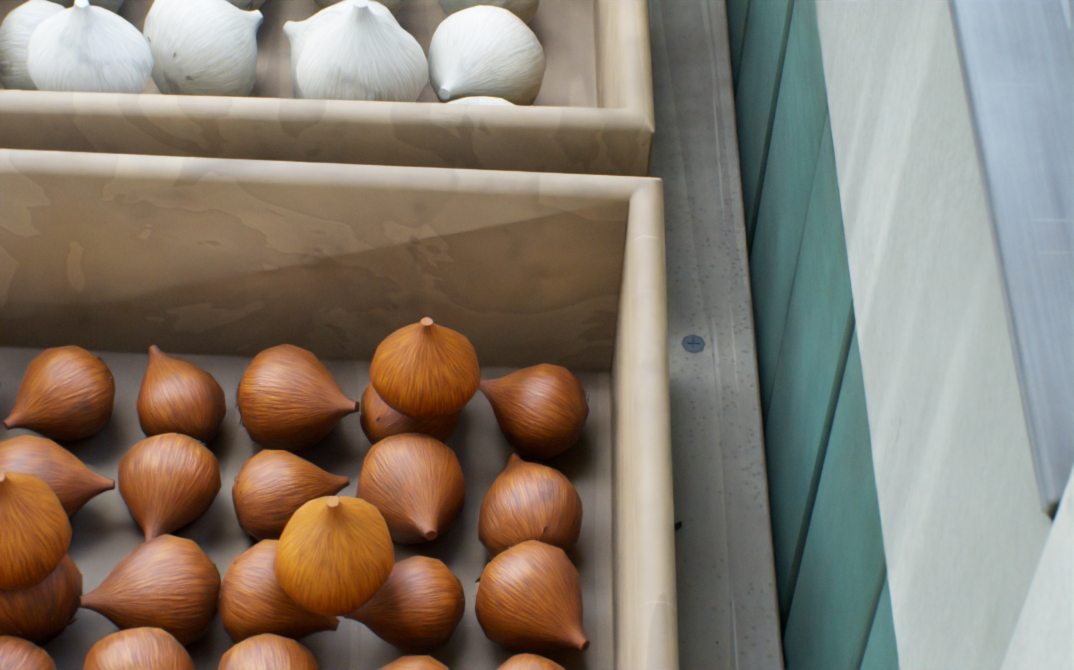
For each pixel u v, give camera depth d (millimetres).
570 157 852
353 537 746
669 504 729
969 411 555
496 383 849
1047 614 479
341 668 795
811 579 789
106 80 873
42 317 870
